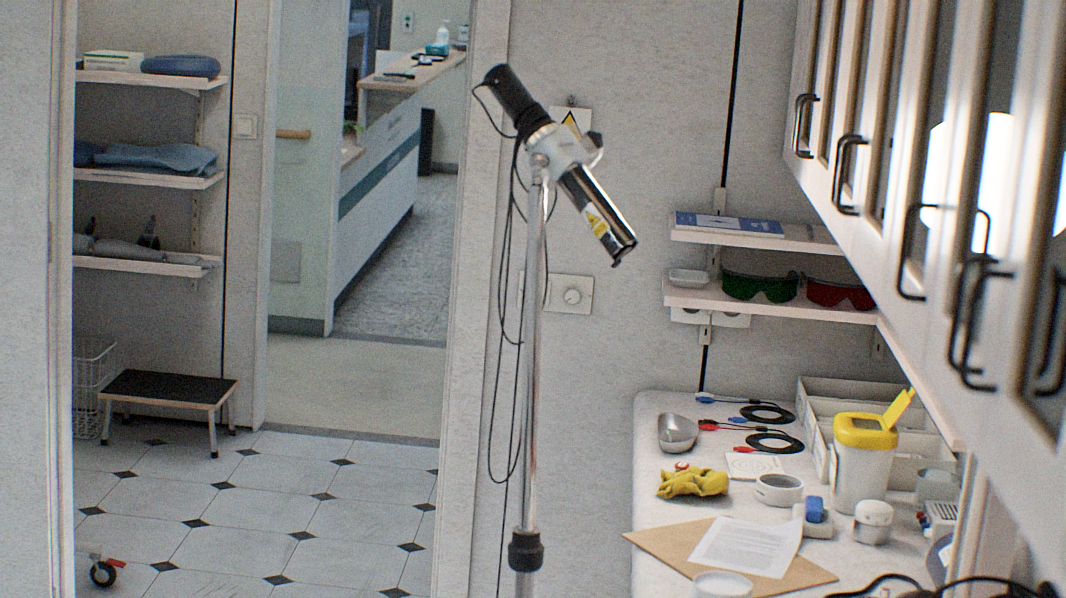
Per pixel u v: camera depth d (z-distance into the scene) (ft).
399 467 17.099
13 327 10.487
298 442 17.633
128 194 17.311
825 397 9.839
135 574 13.761
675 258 10.252
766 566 7.575
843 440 8.283
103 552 14.163
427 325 23.146
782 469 8.979
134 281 17.550
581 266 10.312
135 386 17.058
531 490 7.320
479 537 10.824
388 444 17.816
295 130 21.161
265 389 19.469
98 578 13.384
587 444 10.603
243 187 17.194
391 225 28.388
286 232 21.751
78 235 16.724
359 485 16.460
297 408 18.832
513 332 10.454
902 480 8.800
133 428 17.614
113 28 16.872
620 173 10.145
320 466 16.927
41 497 10.825
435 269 26.865
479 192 10.204
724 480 8.390
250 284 17.455
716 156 10.072
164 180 16.295
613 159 10.127
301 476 16.577
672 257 10.252
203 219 17.316
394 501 16.087
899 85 6.651
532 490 7.323
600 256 10.286
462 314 10.409
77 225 17.443
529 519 7.353
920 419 9.745
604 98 10.037
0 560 10.889
